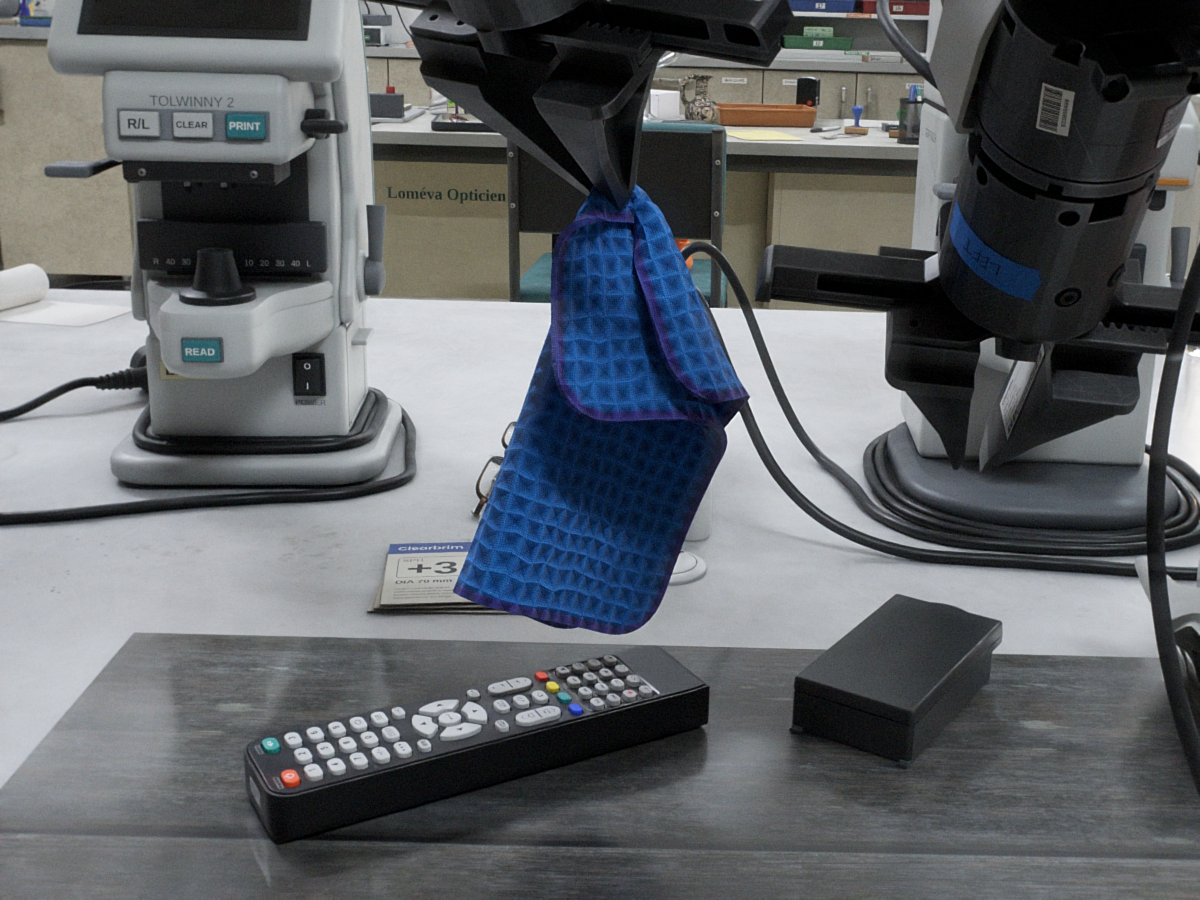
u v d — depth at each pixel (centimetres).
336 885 49.9
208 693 63.0
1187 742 32.3
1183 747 32.4
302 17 77.2
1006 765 59.2
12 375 112.2
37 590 73.2
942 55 42.0
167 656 66.3
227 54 76.1
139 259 85.1
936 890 50.7
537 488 53.6
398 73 486.2
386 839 52.7
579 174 50.6
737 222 359.9
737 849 52.7
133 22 76.1
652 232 52.4
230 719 60.8
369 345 125.0
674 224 278.2
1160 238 88.1
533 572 53.8
